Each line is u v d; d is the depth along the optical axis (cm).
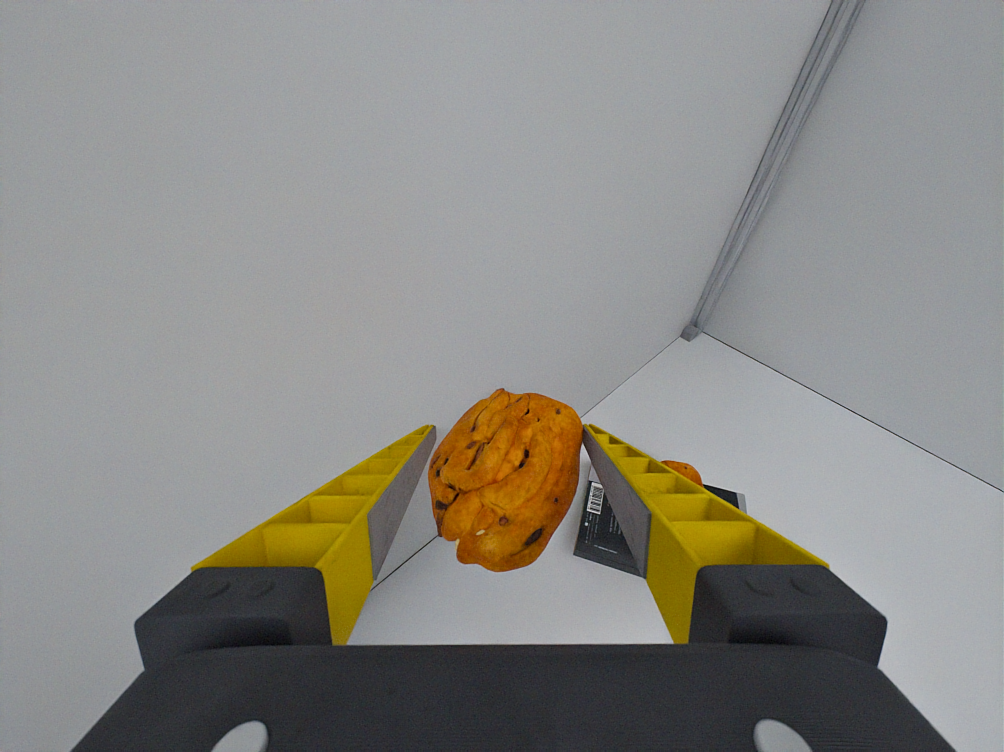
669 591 8.7
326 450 22.4
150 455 15.7
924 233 36.2
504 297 25.3
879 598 35.5
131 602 19.3
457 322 23.7
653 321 48.0
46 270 10.8
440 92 15.2
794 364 52.2
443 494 17.0
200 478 17.9
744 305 53.3
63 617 17.3
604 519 38.4
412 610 36.2
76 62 9.2
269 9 10.8
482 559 15.3
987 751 28.6
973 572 36.6
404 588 37.5
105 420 13.9
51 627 17.2
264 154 12.6
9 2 8.2
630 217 30.2
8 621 15.7
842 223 40.4
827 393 50.8
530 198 21.8
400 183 16.2
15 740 19.4
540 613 35.7
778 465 44.8
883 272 39.9
